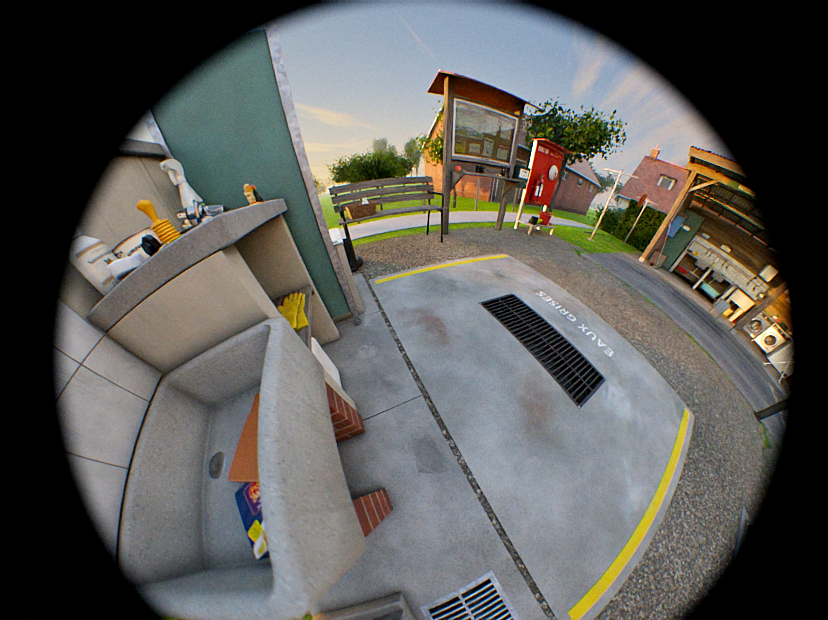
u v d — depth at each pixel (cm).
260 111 21.2
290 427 19.8
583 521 45.2
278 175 40.5
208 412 29.8
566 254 217.2
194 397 26.7
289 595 6.9
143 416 14.3
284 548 9.5
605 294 148.5
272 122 25.9
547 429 71.1
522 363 94.1
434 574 40.8
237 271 21.5
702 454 43.4
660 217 278.3
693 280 253.4
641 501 42.7
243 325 27.9
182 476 17.0
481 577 39.1
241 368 30.0
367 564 42.6
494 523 51.1
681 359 90.7
